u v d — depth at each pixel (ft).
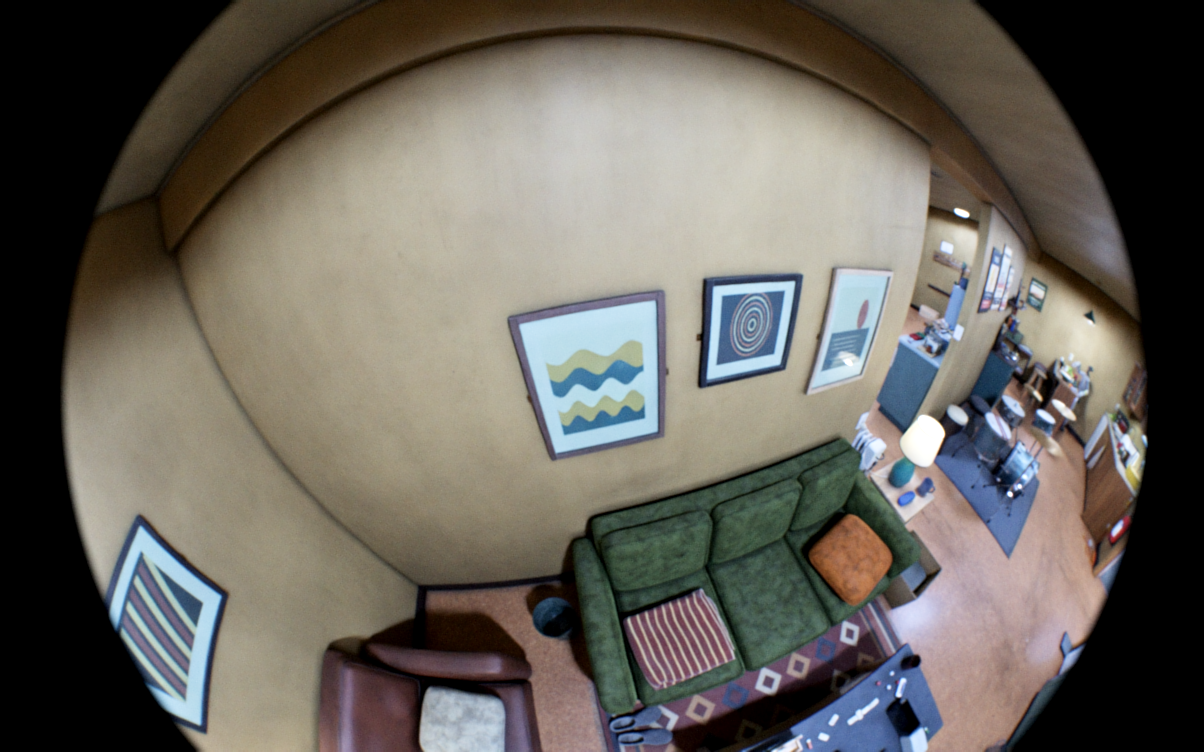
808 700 2.626
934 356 5.560
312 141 1.054
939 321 7.224
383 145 1.331
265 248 1.358
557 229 2.047
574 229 2.071
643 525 3.757
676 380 3.083
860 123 1.584
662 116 1.627
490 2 0.754
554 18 0.950
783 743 1.545
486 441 3.071
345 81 0.811
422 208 1.714
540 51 1.183
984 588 2.244
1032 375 5.117
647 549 3.576
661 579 3.900
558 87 1.396
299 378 2.135
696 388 3.200
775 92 1.484
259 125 0.631
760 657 2.851
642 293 2.430
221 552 1.162
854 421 4.507
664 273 2.403
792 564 3.887
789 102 1.536
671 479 4.081
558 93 1.426
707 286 2.456
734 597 3.715
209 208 0.783
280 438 2.427
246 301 1.505
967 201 4.806
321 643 2.000
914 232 2.411
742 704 2.973
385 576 4.142
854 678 2.416
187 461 1.028
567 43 1.170
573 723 3.089
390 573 4.323
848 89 1.303
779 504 3.716
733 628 3.360
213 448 1.460
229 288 1.339
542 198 1.888
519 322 2.342
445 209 1.768
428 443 2.939
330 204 1.433
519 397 2.838
